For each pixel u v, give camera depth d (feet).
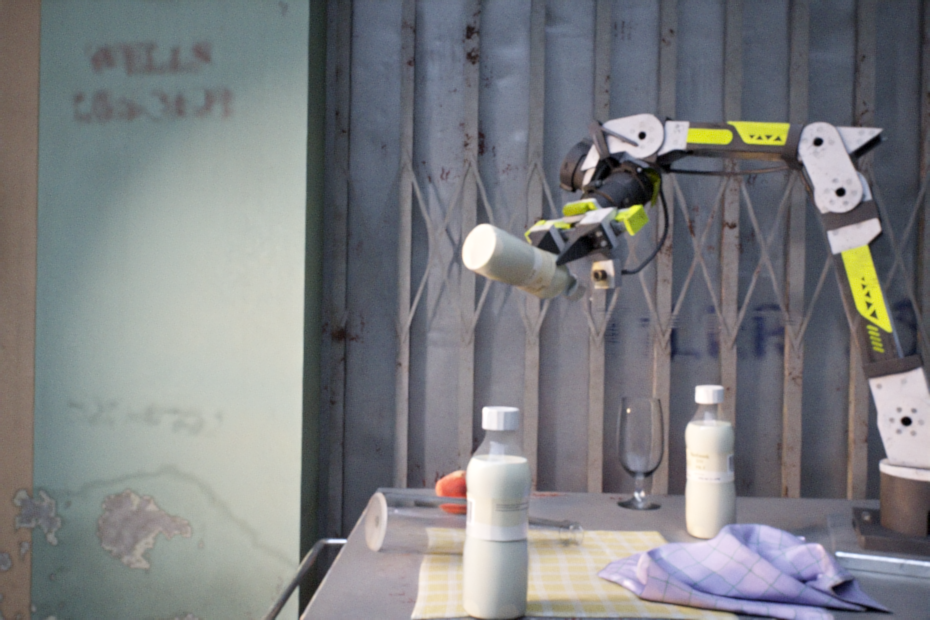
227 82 4.103
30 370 4.137
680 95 4.502
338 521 4.485
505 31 4.528
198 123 4.108
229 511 4.111
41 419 4.136
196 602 4.118
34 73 4.130
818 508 3.754
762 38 4.488
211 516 4.114
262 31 4.097
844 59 4.476
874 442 4.480
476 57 4.454
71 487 4.133
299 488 4.101
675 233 4.506
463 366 4.463
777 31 4.486
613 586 2.637
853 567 2.860
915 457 2.981
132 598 4.127
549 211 4.525
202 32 4.106
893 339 3.023
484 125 4.533
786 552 2.674
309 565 3.419
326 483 4.565
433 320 4.545
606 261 3.539
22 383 4.138
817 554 2.641
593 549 3.038
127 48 4.117
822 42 4.479
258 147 4.100
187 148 4.110
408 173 4.467
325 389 4.563
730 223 4.419
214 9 4.103
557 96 4.521
